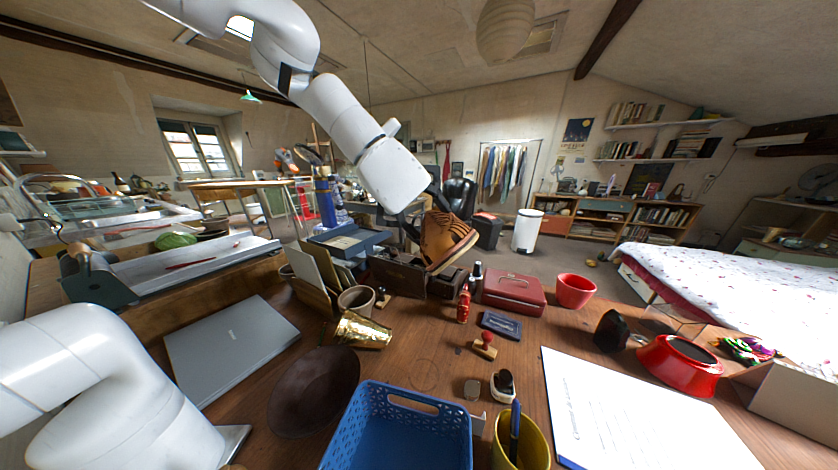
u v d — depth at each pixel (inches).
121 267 25.93
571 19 68.35
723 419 14.37
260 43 9.16
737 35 54.62
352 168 204.97
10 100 18.14
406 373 17.77
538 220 95.76
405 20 68.34
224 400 15.82
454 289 26.25
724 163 92.57
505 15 44.01
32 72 75.19
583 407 15.12
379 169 11.39
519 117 122.96
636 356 19.20
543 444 10.55
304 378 16.89
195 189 89.74
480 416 14.72
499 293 24.75
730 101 77.77
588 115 108.15
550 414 14.81
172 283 23.33
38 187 96.07
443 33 75.29
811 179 78.24
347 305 23.45
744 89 69.77
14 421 6.26
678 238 100.30
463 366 18.35
